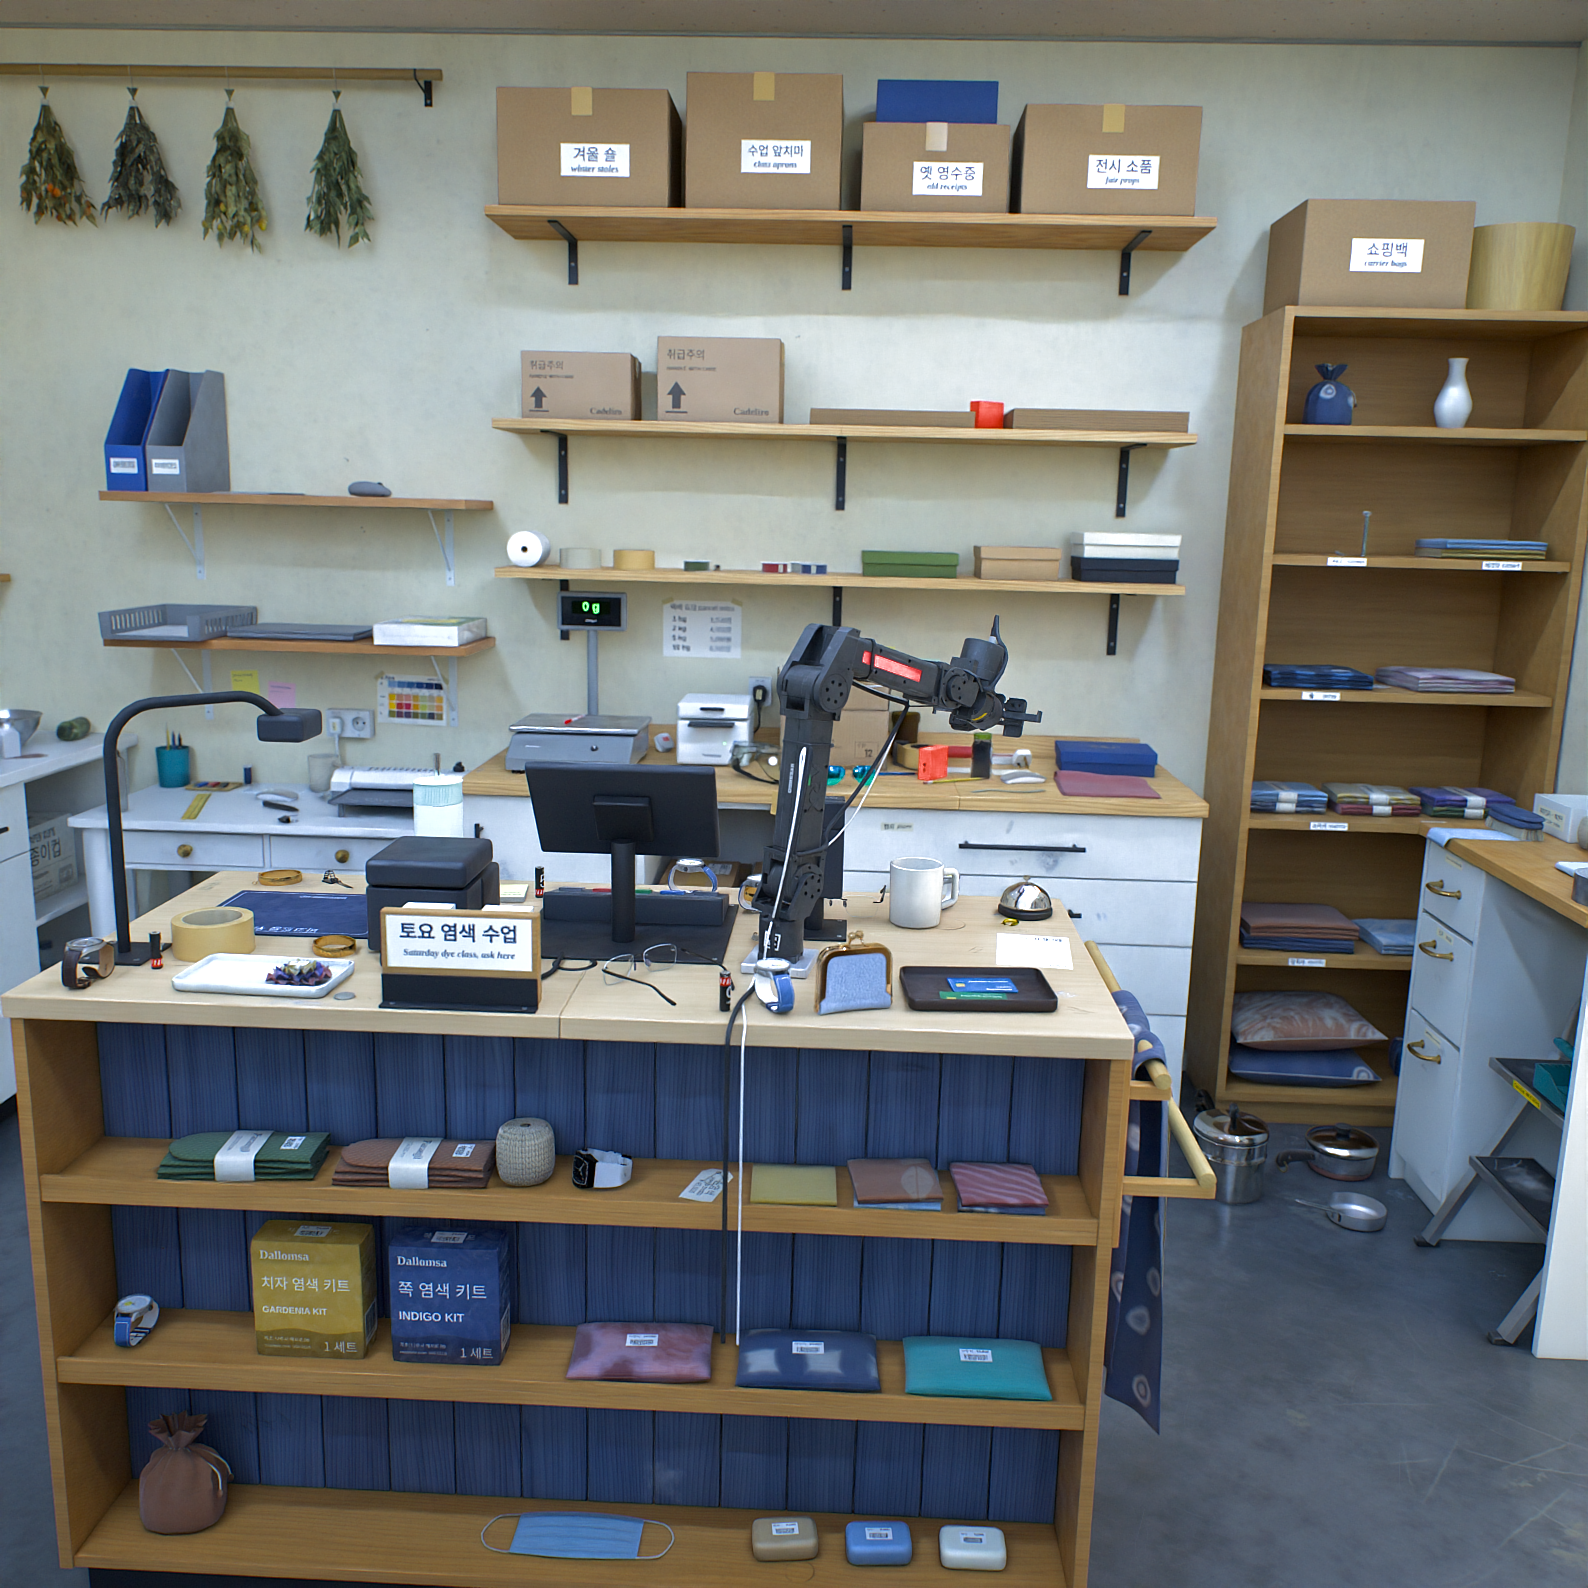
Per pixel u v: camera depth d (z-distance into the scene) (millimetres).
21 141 3544
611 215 3235
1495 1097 2940
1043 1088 1859
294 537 3713
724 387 3349
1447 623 3616
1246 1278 2832
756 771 3438
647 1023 1694
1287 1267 2877
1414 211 3145
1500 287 3209
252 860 3413
